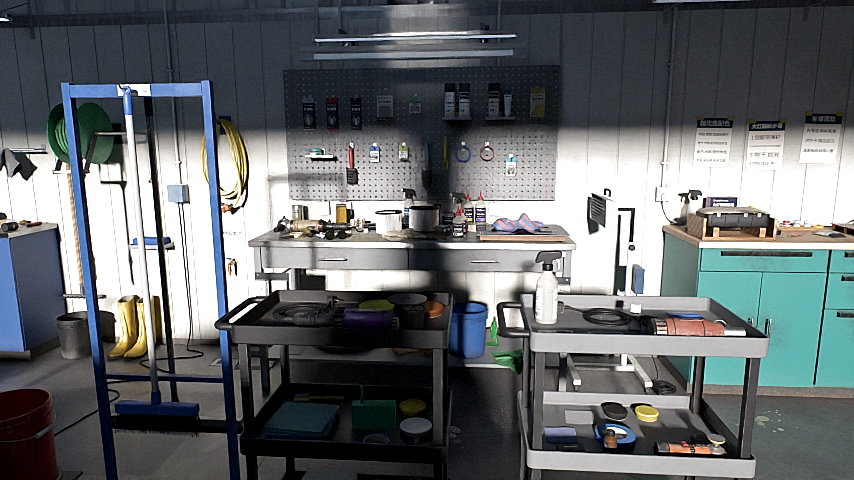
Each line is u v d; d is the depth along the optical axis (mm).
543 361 1665
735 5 3390
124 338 3940
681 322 1636
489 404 3158
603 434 1851
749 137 3513
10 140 3961
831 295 3057
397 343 1679
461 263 3113
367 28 3608
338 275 3918
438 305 1988
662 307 2003
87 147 3570
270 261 3212
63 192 3994
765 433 2830
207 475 2508
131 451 2705
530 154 3608
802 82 3433
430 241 3118
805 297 3071
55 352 3977
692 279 3187
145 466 2580
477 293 3851
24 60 3850
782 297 3082
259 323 1885
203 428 2293
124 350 3890
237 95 3764
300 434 1824
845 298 3053
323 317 1757
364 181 3736
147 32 3740
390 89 3616
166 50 3750
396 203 3792
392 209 3801
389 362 3261
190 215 3940
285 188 3843
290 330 1703
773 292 3082
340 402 2128
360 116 3643
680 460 1663
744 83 3464
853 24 3352
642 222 3667
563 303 1960
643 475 2486
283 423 1868
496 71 3537
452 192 3696
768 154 3521
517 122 3580
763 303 3097
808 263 3038
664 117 3541
